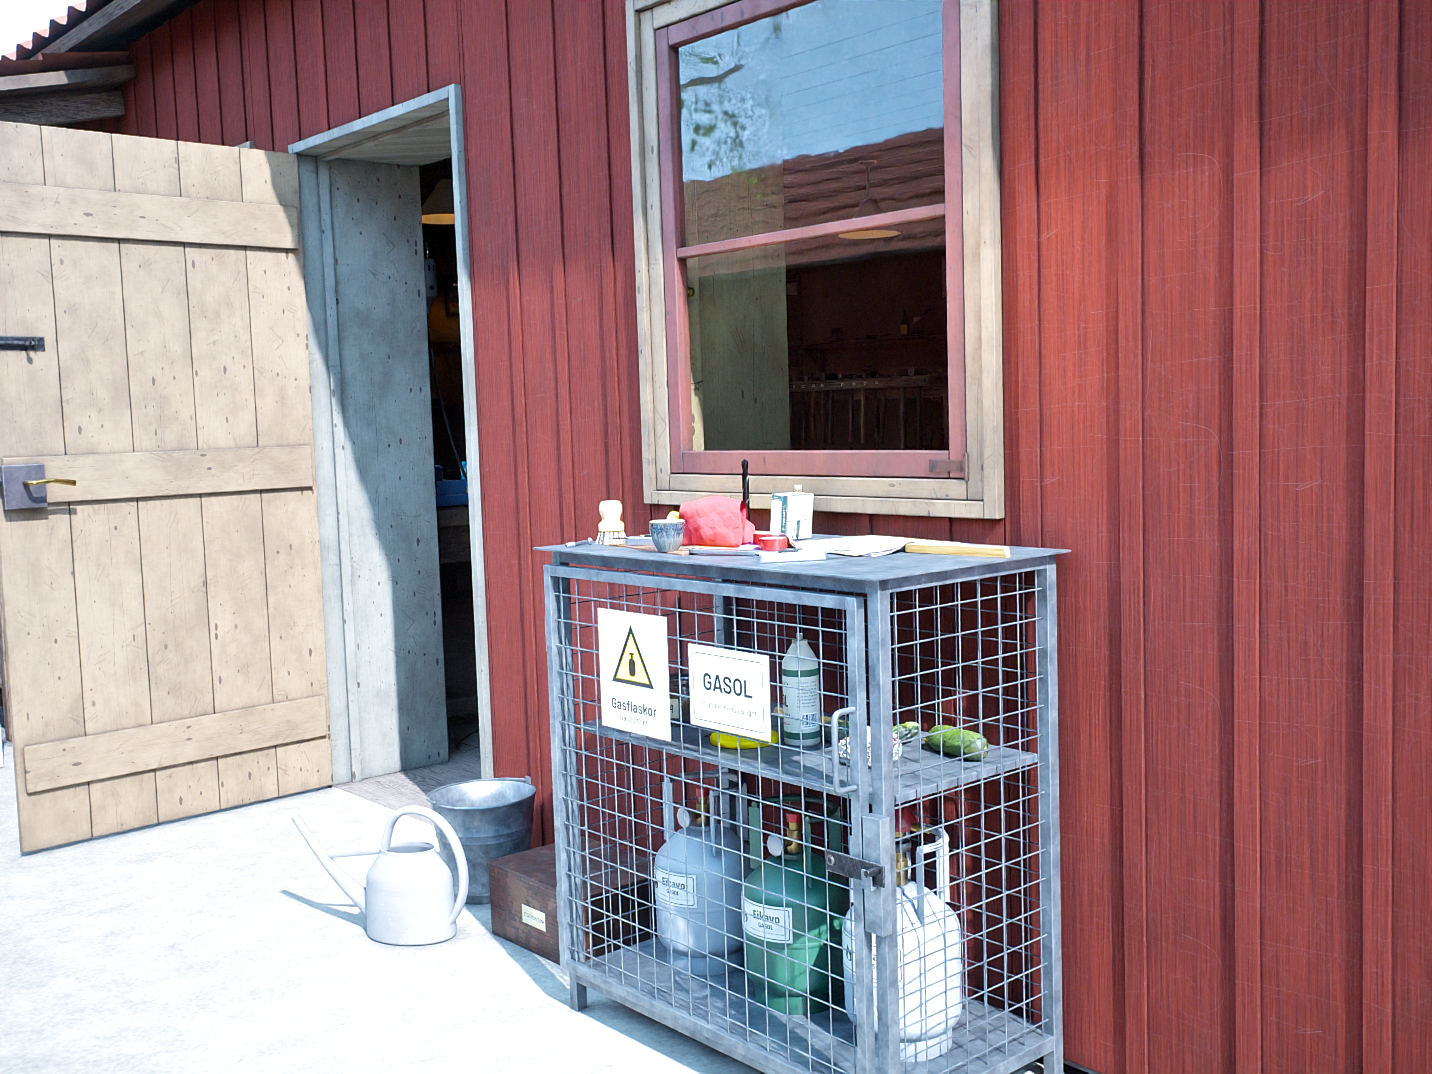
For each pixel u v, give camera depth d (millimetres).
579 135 3373
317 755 4583
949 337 2578
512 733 3813
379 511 4723
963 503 2561
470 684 6365
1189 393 2230
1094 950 2451
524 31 3508
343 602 4639
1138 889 2364
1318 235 2057
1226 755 2233
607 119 3283
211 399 4299
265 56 4589
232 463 4335
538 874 3151
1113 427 2338
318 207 4538
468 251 3784
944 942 2370
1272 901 2195
